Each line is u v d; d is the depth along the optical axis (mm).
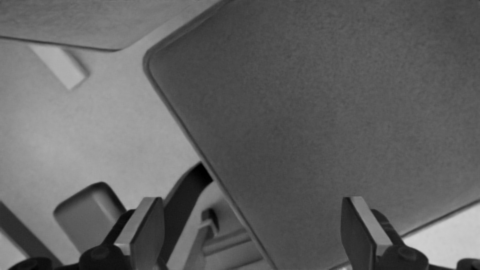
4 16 204
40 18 225
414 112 491
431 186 515
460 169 504
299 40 482
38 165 1062
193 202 545
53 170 1063
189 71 503
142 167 1041
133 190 1059
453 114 487
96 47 361
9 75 1006
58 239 1115
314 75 489
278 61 489
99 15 264
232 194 554
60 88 1004
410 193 523
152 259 141
